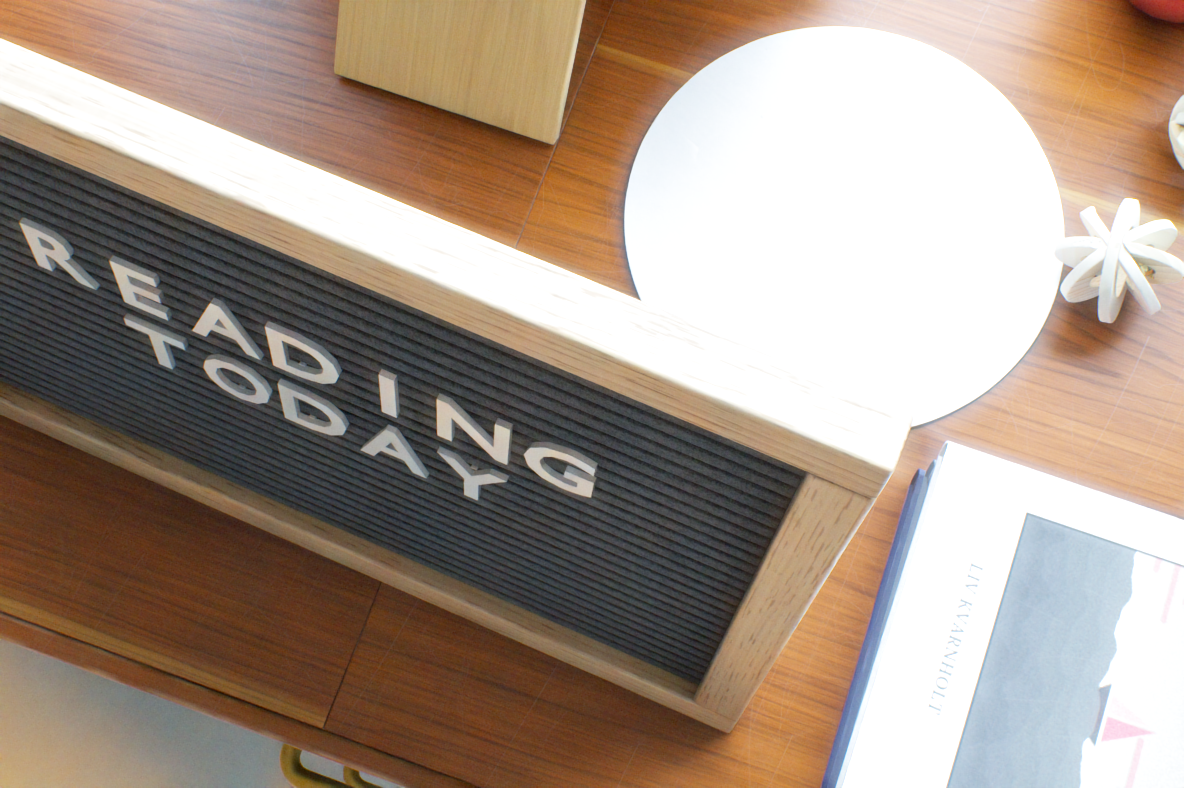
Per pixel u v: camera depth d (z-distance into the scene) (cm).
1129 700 65.6
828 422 45.5
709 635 64.3
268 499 72.6
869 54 81.1
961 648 66.2
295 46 81.5
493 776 71.6
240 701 72.6
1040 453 75.8
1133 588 66.9
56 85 48.5
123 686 126.9
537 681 72.8
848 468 45.8
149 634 73.3
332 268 48.4
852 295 77.6
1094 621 66.5
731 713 68.9
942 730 65.3
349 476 65.6
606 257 78.4
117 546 74.4
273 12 82.0
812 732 72.2
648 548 59.1
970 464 68.5
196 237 52.5
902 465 75.6
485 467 58.9
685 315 77.3
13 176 54.1
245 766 125.2
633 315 46.6
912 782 64.7
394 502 66.2
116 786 124.8
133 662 73.0
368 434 60.8
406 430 59.0
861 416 45.7
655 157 79.6
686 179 79.2
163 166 47.5
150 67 81.2
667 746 72.0
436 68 78.5
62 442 75.8
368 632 73.4
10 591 73.8
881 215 78.7
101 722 126.1
